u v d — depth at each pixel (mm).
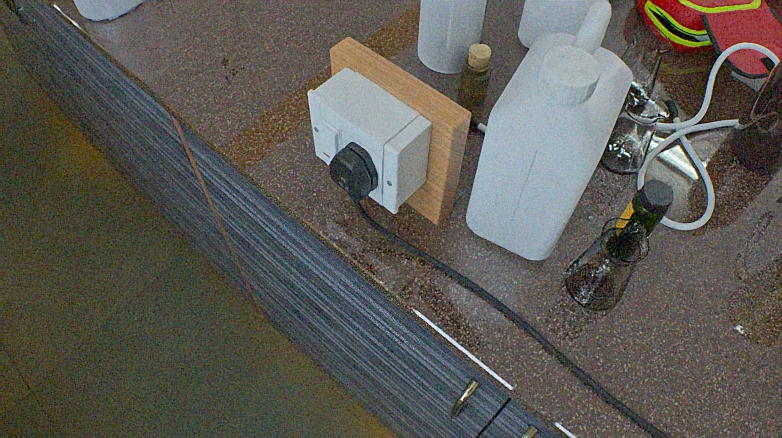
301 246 762
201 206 1068
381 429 1327
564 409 481
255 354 1421
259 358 1416
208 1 769
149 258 1559
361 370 1027
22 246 1569
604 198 600
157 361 1402
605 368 501
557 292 541
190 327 1454
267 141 634
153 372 1386
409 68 697
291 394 1369
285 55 708
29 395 1334
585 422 475
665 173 619
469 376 639
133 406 1337
